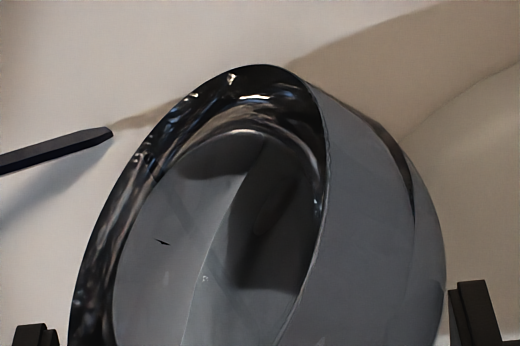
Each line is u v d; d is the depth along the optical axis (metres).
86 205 0.311
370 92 0.300
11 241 0.315
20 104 0.297
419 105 0.302
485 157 0.288
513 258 0.301
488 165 0.289
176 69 0.294
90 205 0.311
